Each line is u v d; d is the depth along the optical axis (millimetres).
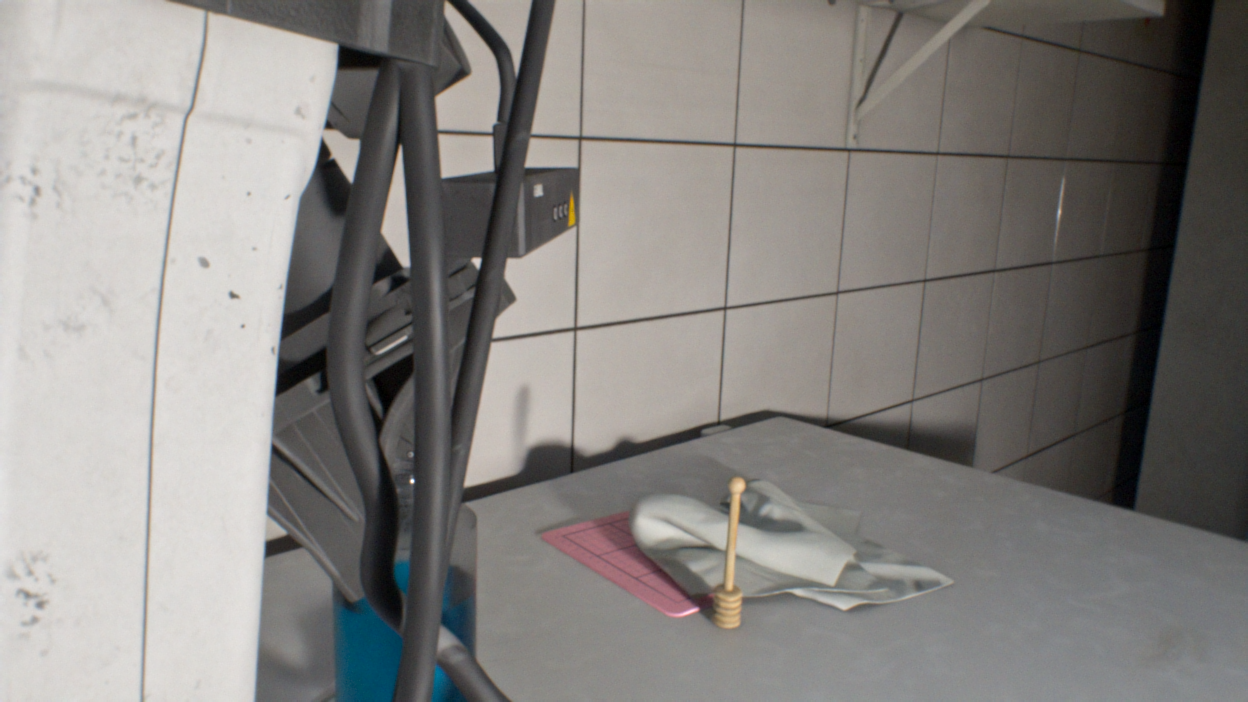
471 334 221
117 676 147
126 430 142
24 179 123
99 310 135
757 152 1190
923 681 623
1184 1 2143
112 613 145
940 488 990
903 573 780
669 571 748
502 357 966
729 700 594
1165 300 2425
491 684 193
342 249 162
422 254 160
